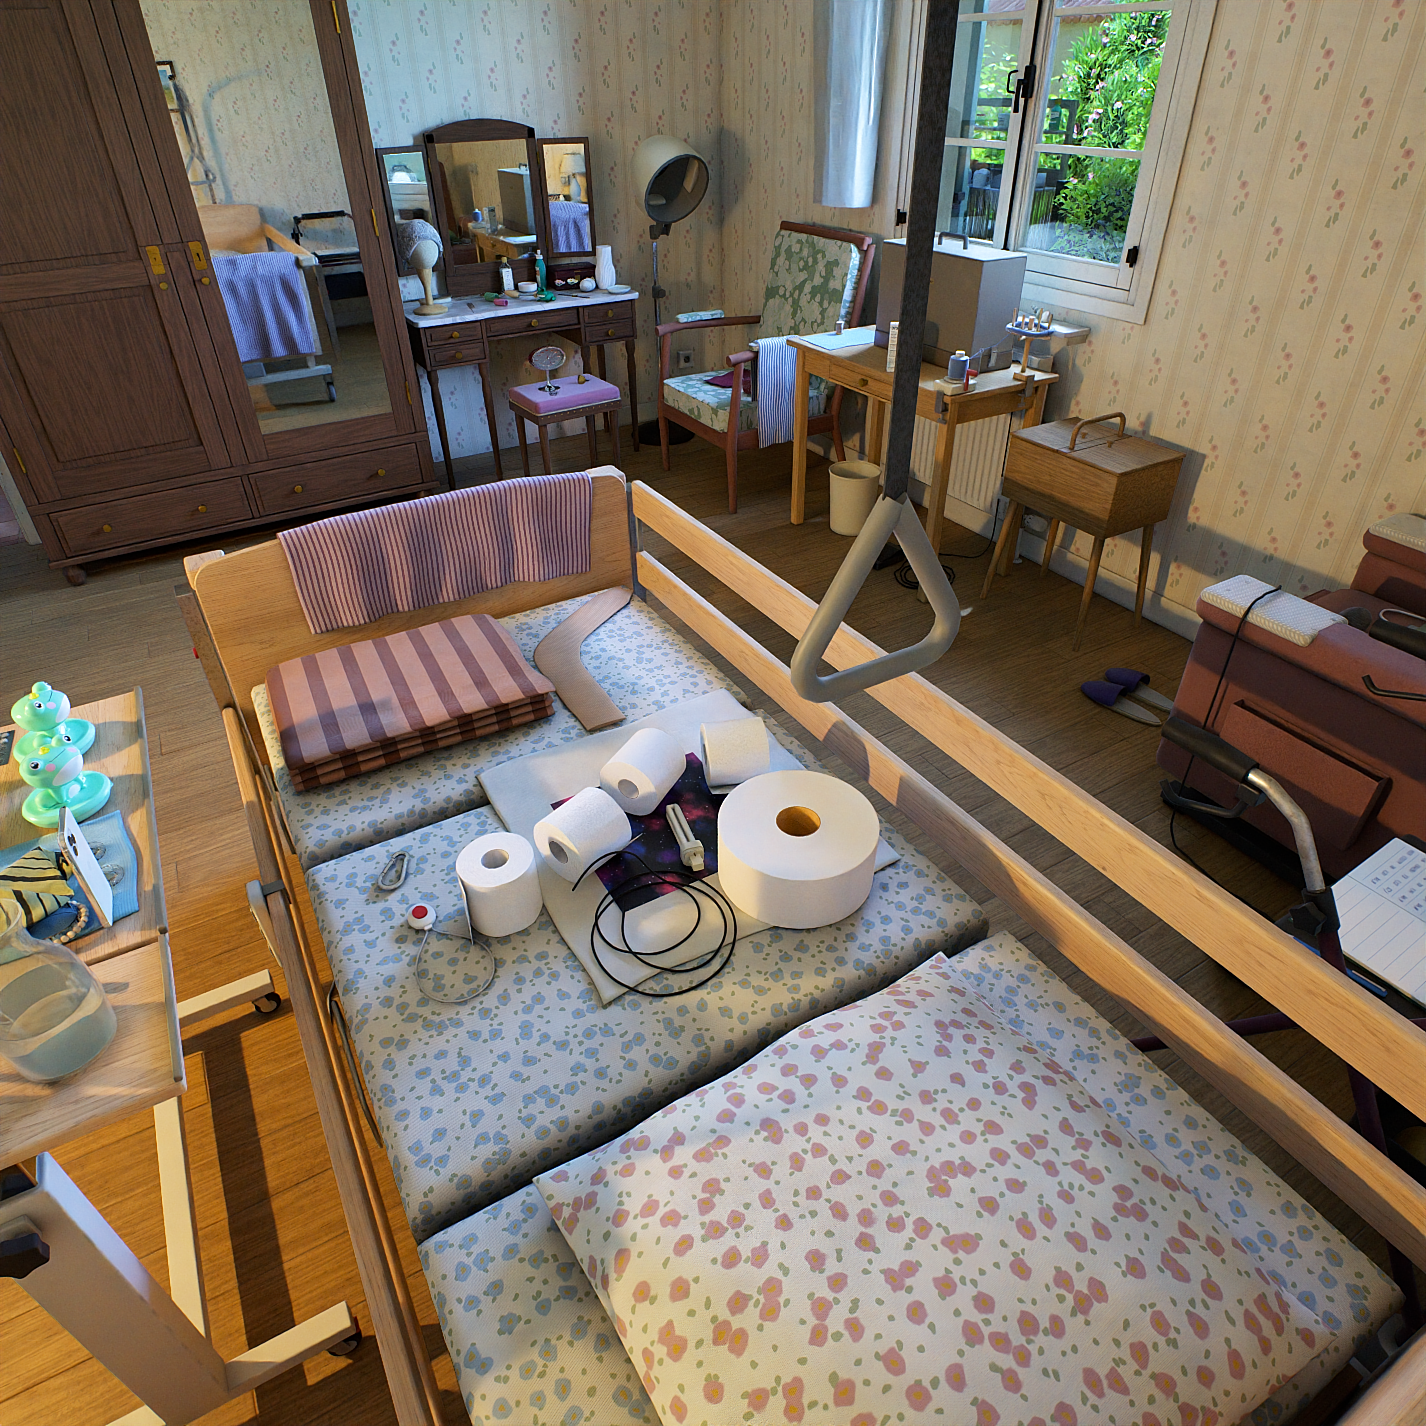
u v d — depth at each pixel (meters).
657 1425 0.830
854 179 3.476
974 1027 1.069
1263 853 2.121
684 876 1.403
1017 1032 1.090
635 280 4.554
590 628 2.029
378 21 3.508
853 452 4.250
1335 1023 0.949
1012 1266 0.817
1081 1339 0.781
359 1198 1.063
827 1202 0.873
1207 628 2.006
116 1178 1.567
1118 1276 0.819
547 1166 1.084
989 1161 0.899
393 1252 1.186
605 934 1.311
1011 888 1.359
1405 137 2.080
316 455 3.641
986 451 3.416
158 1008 0.958
